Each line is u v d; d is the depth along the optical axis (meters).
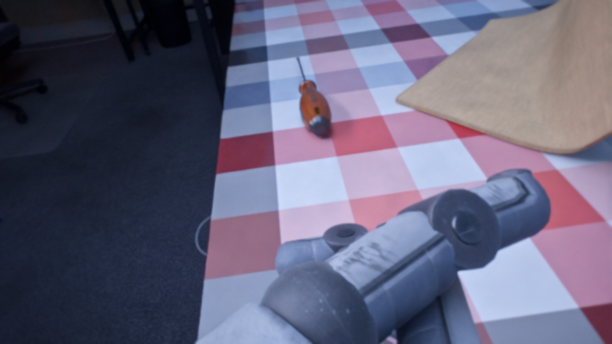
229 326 0.054
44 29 3.061
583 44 0.275
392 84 0.394
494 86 0.362
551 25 0.387
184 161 1.677
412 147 0.313
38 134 1.997
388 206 0.267
